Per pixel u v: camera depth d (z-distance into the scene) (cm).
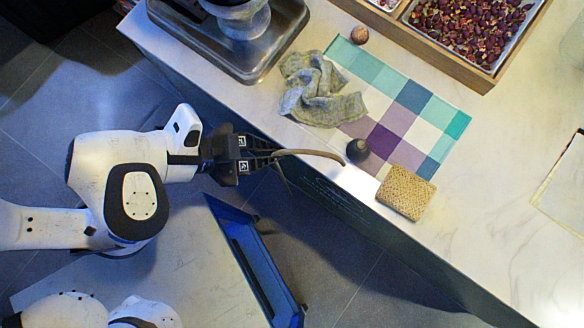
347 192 92.5
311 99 90.5
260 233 171.3
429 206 90.2
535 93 94.8
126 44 192.9
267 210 173.3
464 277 95.1
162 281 85.2
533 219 88.8
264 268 146.8
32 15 175.5
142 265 86.0
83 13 189.3
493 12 95.0
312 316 163.4
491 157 92.0
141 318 74.9
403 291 164.1
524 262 86.9
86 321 49.5
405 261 146.1
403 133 93.9
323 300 164.6
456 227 89.0
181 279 85.1
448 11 95.4
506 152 92.1
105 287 85.4
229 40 96.0
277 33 95.9
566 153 91.1
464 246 88.1
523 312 84.8
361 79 97.2
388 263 166.7
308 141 94.5
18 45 194.9
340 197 112.2
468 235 88.6
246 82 98.0
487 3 95.6
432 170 91.9
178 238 86.9
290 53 96.3
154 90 187.3
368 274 166.0
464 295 122.6
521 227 88.5
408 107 95.2
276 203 173.8
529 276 86.3
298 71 94.6
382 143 93.7
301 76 94.7
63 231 60.2
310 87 90.4
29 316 48.4
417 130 94.0
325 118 93.5
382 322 161.9
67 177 55.4
